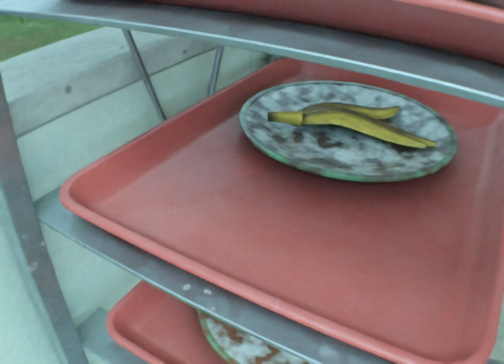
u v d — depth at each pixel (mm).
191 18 199
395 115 497
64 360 422
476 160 432
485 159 431
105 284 500
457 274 292
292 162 379
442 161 388
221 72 588
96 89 400
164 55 471
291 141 436
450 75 142
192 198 365
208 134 463
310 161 392
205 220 341
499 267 266
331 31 185
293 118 449
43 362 436
